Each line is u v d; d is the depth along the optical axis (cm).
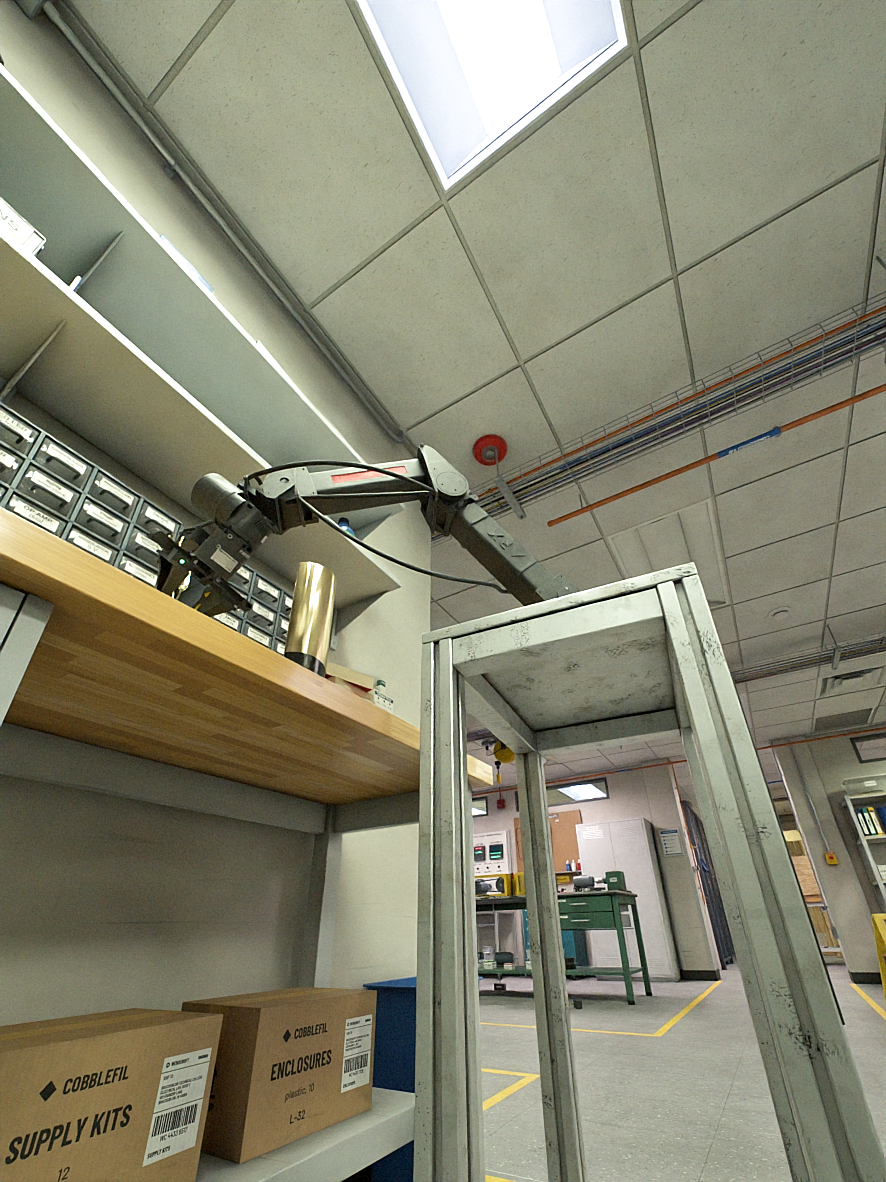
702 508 284.0
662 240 170.1
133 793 86.9
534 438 237.6
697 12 127.8
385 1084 113.5
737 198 160.7
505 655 55.4
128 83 136.8
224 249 159.0
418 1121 39.1
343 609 157.2
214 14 126.8
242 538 69.9
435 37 134.6
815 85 139.3
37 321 82.8
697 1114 167.1
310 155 149.7
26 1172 47.6
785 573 333.4
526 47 133.4
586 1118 166.0
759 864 37.7
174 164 143.7
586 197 159.6
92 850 85.1
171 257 101.8
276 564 138.3
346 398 202.4
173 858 96.4
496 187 157.0
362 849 142.2
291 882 118.4
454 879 46.2
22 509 75.0
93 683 63.7
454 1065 39.7
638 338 198.2
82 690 65.4
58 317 82.3
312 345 190.2
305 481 74.0
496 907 563.2
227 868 105.4
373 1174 108.3
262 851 113.8
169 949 91.5
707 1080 203.5
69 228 97.3
